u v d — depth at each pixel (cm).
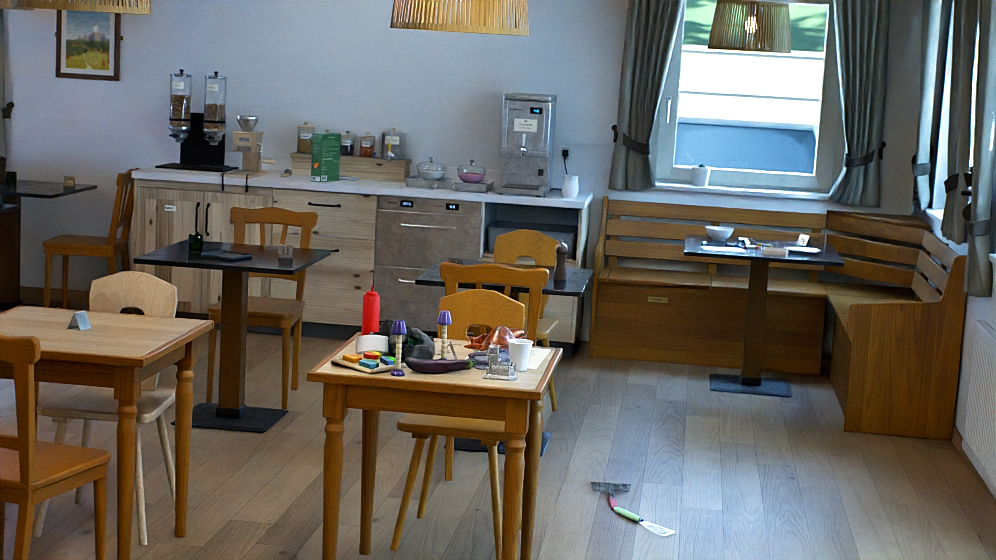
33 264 992.5
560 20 930.6
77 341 496.6
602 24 927.8
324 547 483.4
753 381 845.9
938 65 892.9
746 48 793.2
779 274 934.8
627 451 699.4
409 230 895.9
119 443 486.3
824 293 881.7
